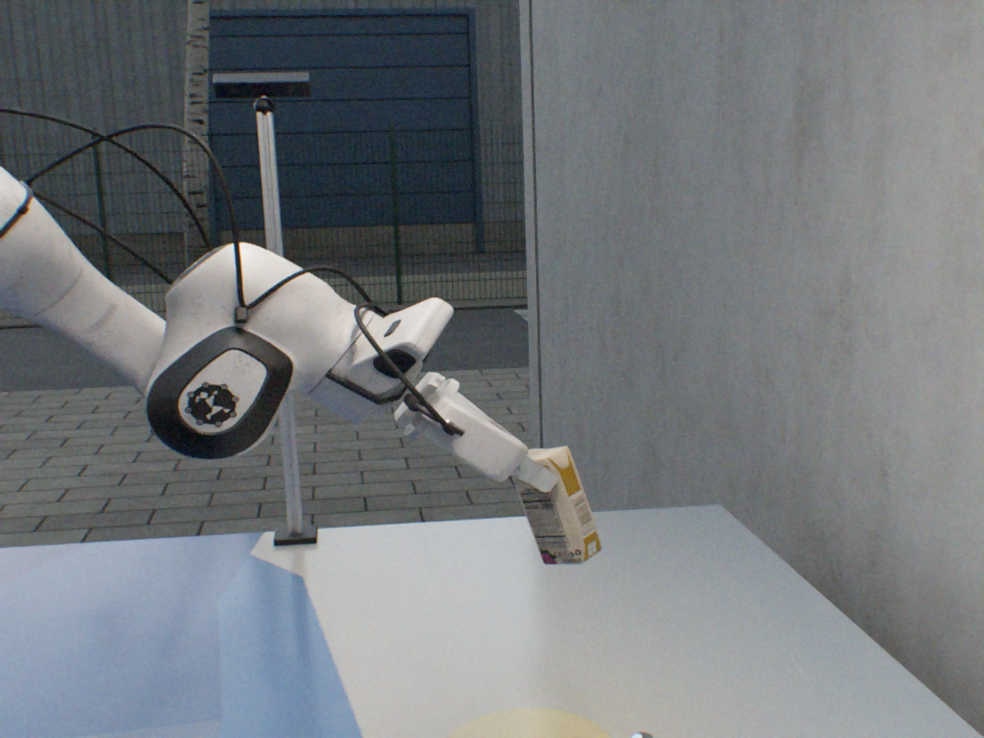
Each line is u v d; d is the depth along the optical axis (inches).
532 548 64.61
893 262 57.92
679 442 96.67
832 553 67.44
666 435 100.42
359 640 52.70
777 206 72.40
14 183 33.16
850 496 64.55
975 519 51.85
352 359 34.01
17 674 50.03
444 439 32.55
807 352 69.20
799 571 72.57
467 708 45.87
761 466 78.03
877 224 59.35
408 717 45.25
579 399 135.93
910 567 58.15
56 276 35.19
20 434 235.98
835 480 66.39
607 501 124.71
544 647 51.43
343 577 60.82
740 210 78.94
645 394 106.46
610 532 67.04
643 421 107.76
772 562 61.43
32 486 196.52
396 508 178.67
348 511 177.75
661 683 47.62
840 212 63.55
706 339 87.92
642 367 106.91
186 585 60.23
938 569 55.40
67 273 35.53
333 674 49.24
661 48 94.72
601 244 119.99
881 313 59.53
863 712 44.72
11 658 51.70
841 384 64.80
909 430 57.37
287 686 48.22
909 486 57.73
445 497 183.89
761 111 74.04
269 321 33.57
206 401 32.80
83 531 171.19
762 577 59.28
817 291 67.22
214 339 33.15
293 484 66.48
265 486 193.40
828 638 51.62
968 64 50.11
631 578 59.61
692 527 67.57
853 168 61.65
